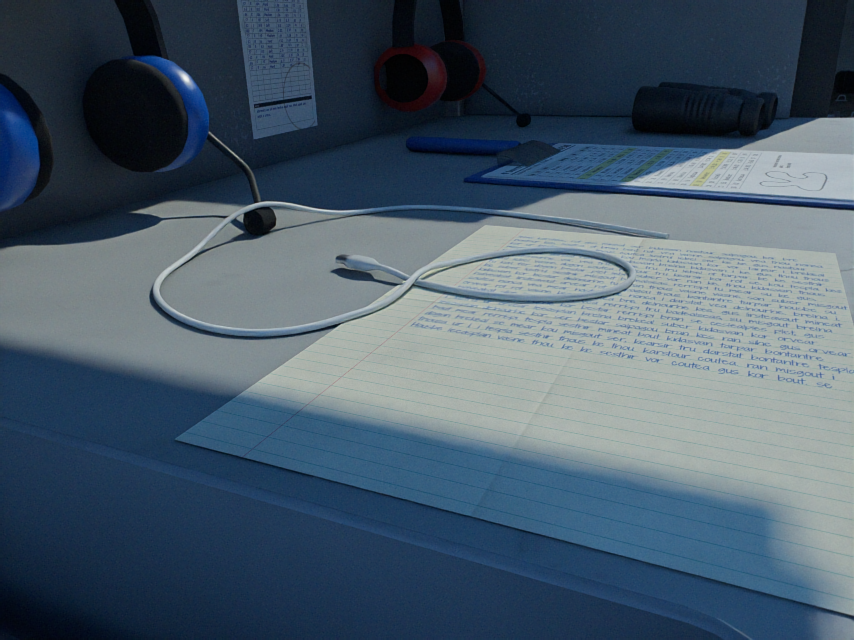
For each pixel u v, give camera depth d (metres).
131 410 0.254
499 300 0.344
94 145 0.550
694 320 0.313
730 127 0.828
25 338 0.321
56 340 0.318
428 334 0.308
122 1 0.512
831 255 0.393
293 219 0.519
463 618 0.094
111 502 0.120
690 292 0.346
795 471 0.205
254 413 0.247
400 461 0.216
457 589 0.093
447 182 0.630
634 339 0.296
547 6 1.045
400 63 0.947
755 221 0.470
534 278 0.373
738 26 0.952
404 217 0.513
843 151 0.712
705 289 0.349
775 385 0.254
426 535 0.094
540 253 0.415
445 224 0.490
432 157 0.763
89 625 0.139
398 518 0.192
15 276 0.410
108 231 0.503
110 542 0.125
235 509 0.107
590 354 0.283
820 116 0.996
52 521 0.131
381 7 0.920
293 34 0.759
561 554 0.177
